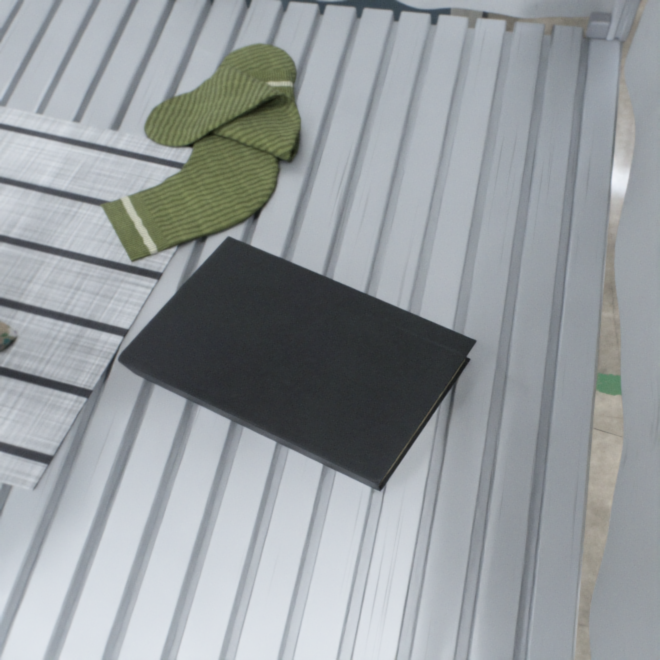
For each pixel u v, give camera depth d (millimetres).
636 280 455
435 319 494
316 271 510
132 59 596
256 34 607
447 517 437
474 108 572
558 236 521
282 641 409
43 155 552
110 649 413
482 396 470
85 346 485
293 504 441
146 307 499
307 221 528
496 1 604
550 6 603
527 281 506
